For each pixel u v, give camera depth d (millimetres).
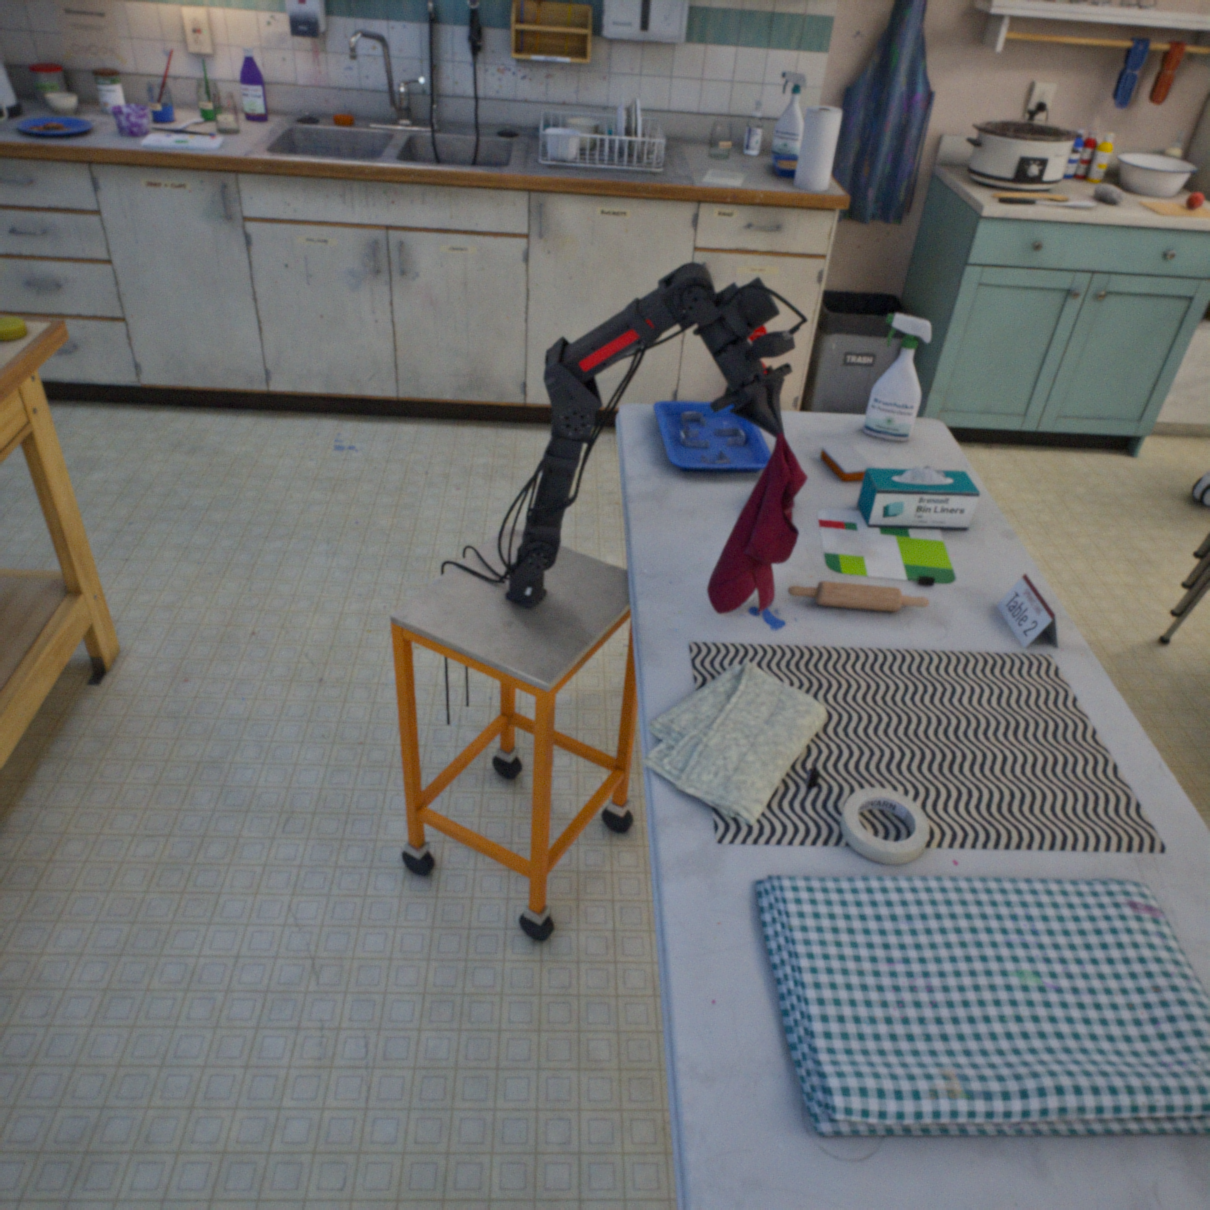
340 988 1881
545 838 1813
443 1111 1712
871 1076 1007
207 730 2390
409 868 2100
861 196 3744
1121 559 3294
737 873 1240
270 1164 1625
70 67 3455
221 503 3191
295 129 3452
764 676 1484
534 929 1972
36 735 2340
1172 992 1128
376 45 3442
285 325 3438
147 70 3468
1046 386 3684
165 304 3382
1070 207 3331
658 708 1471
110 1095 1695
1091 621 3000
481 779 2325
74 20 3370
